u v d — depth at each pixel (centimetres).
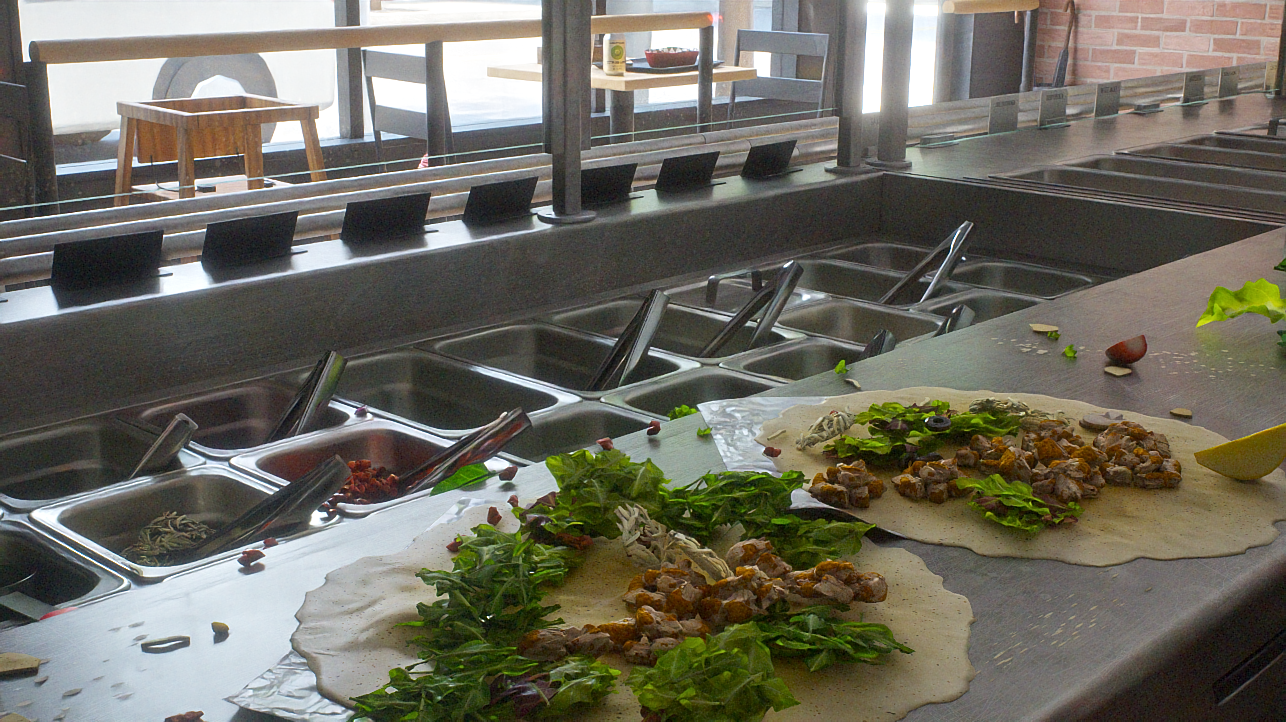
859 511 89.6
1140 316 136.9
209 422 140.7
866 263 211.9
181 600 77.1
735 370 149.9
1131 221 194.3
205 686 68.5
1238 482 94.8
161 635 73.3
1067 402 111.1
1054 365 121.0
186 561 114.3
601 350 159.8
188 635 73.4
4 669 69.3
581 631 70.7
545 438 134.7
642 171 206.3
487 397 147.9
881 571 81.1
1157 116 289.0
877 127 232.8
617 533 84.3
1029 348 125.9
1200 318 134.4
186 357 142.9
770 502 84.6
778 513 83.6
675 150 224.4
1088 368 120.3
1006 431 99.7
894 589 79.0
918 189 214.9
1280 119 282.6
